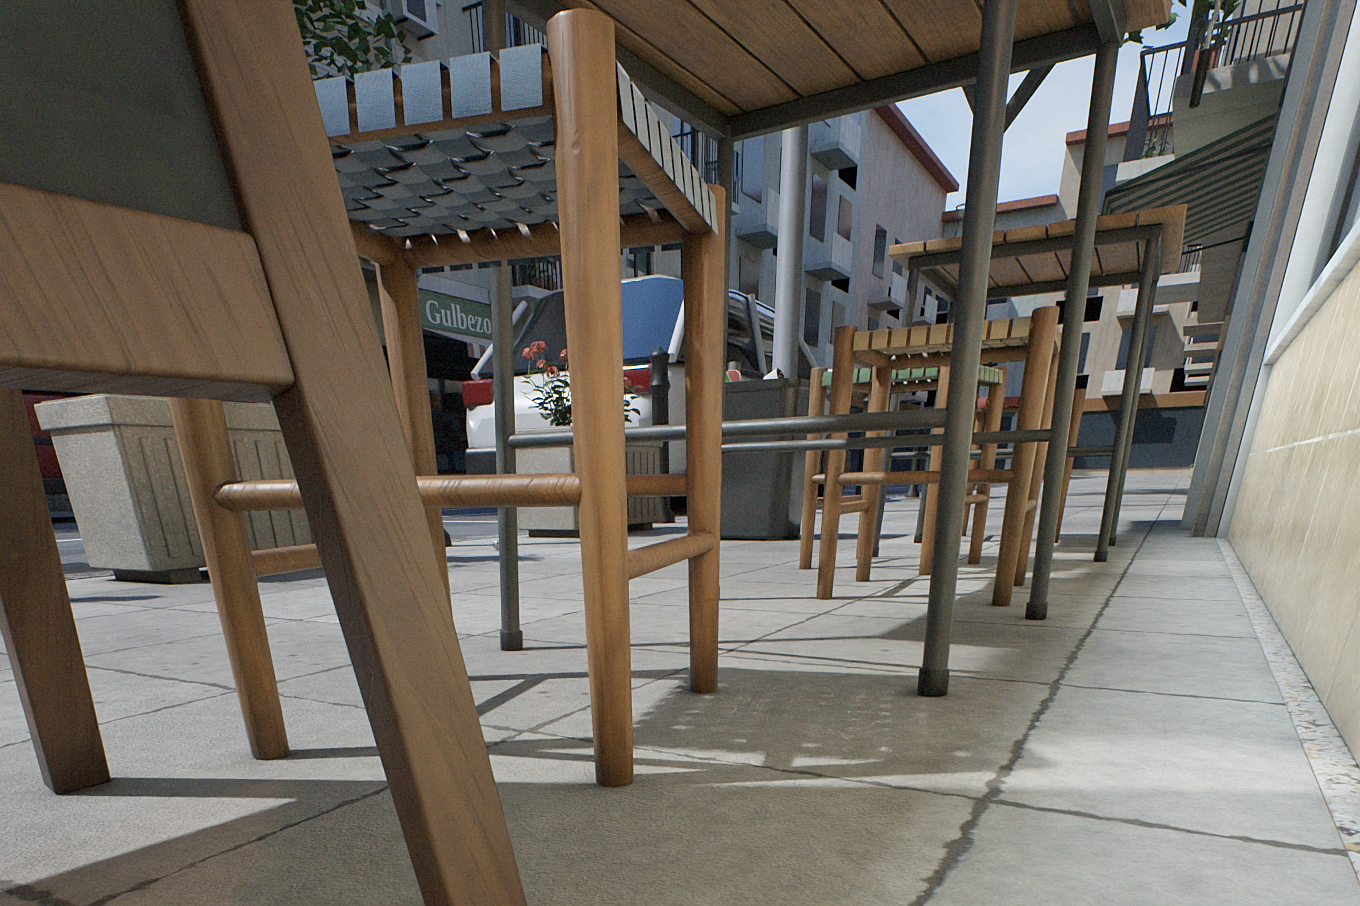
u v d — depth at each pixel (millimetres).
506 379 990
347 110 477
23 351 226
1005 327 1257
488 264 784
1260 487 1935
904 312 2072
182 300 255
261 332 273
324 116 481
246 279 269
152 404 1900
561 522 3361
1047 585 1254
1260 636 1120
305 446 294
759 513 2963
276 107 273
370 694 324
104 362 240
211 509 608
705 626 847
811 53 1041
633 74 1038
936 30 994
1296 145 2331
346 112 477
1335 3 2199
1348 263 1263
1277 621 1187
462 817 345
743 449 1407
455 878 344
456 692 339
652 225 712
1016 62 1030
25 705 590
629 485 816
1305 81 2244
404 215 696
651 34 989
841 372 1373
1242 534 2117
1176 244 1962
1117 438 1960
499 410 1004
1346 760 641
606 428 513
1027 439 1188
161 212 255
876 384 1615
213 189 266
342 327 294
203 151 263
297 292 281
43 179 233
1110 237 1837
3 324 222
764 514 2956
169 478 1972
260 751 690
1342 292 1335
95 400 1839
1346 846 498
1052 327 1236
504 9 855
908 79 1092
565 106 447
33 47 229
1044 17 970
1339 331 1264
